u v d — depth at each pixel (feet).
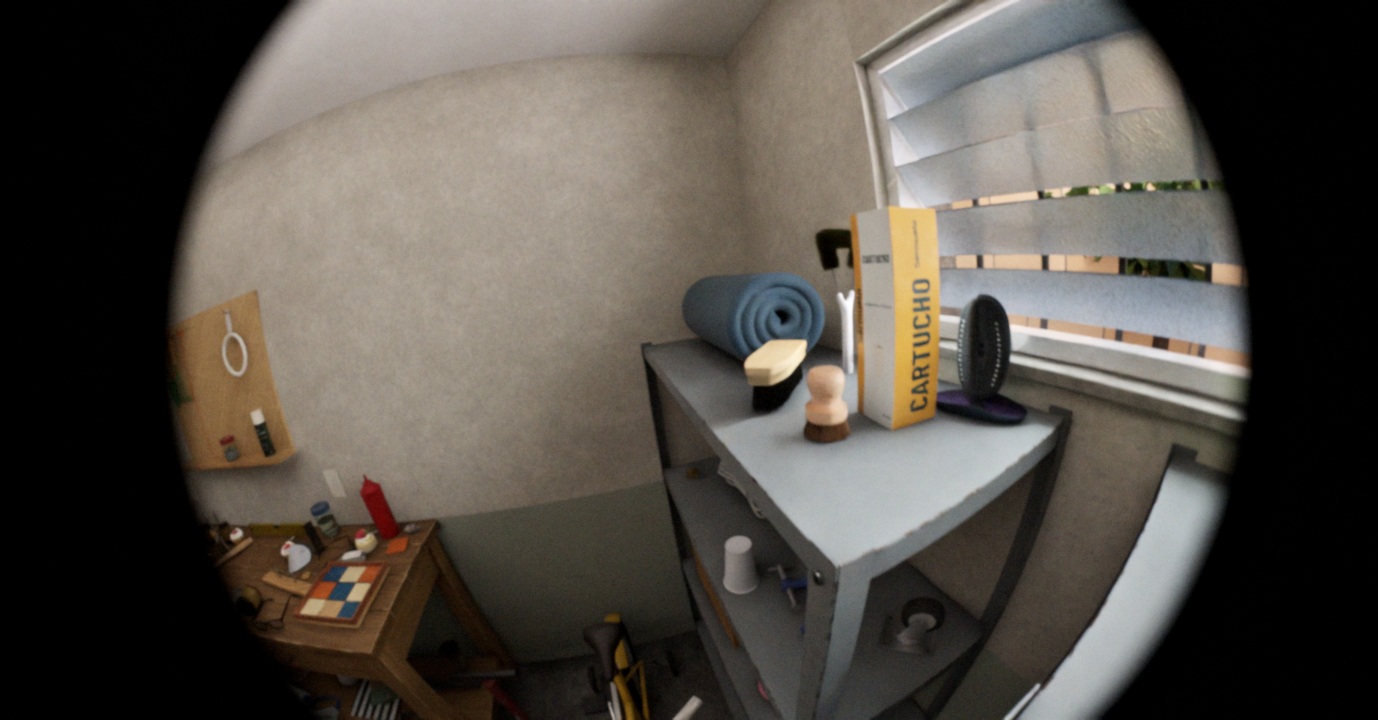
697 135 3.498
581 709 3.197
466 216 2.942
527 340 3.335
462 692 2.662
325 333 2.575
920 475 0.985
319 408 2.627
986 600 1.435
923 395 1.311
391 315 2.832
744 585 2.099
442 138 2.700
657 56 3.196
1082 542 0.948
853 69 1.843
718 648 2.829
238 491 2.145
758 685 2.368
